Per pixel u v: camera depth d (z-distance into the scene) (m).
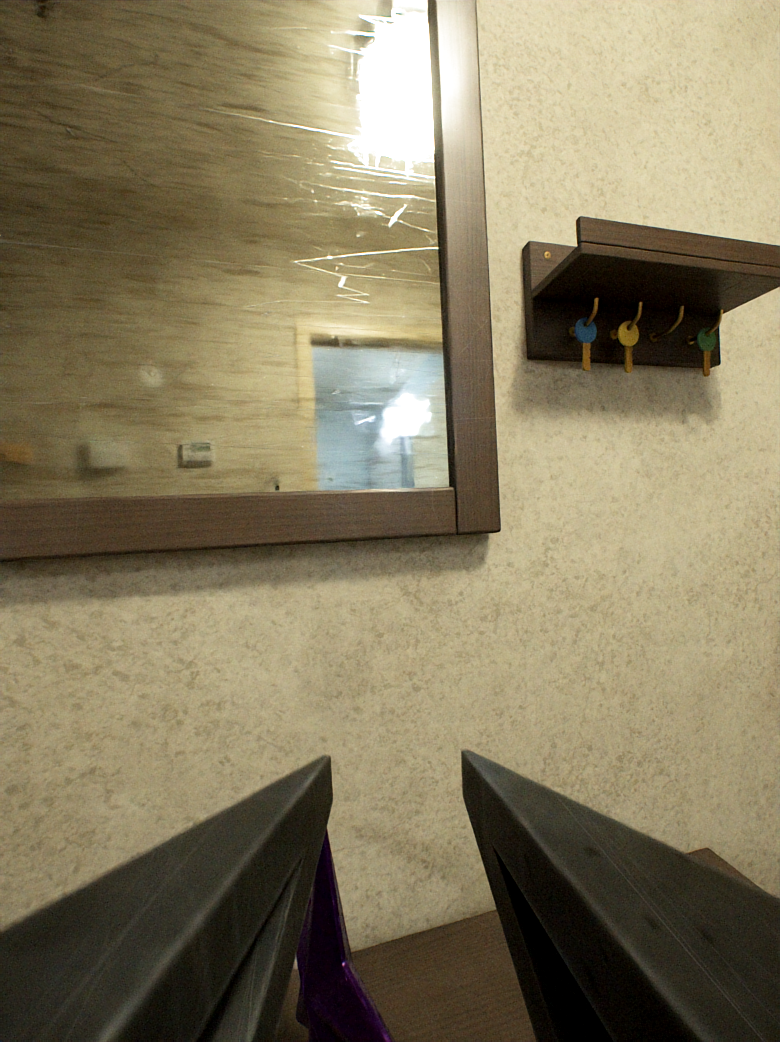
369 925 0.370
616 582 0.436
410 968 0.337
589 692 0.427
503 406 0.407
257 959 0.053
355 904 0.367
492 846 0.064
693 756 0.458
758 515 0.484
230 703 0.345
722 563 0.470
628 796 0.437
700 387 0.466
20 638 0.310
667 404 0.454
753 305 0.486
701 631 0.462
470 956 0.344
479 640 0.398
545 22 0.423
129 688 0.327
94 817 0.320
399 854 0.377
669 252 0.353
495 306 0.406
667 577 0.452
